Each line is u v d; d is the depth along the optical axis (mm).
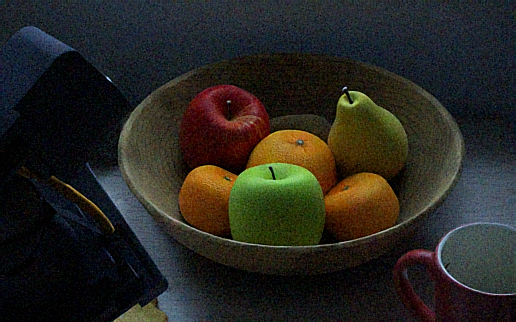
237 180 930
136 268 698
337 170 1014
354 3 1108
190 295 958
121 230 712
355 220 948
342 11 1113
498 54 1130
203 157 1008
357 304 946
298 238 914
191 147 1011
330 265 903
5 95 596
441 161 991
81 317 681
